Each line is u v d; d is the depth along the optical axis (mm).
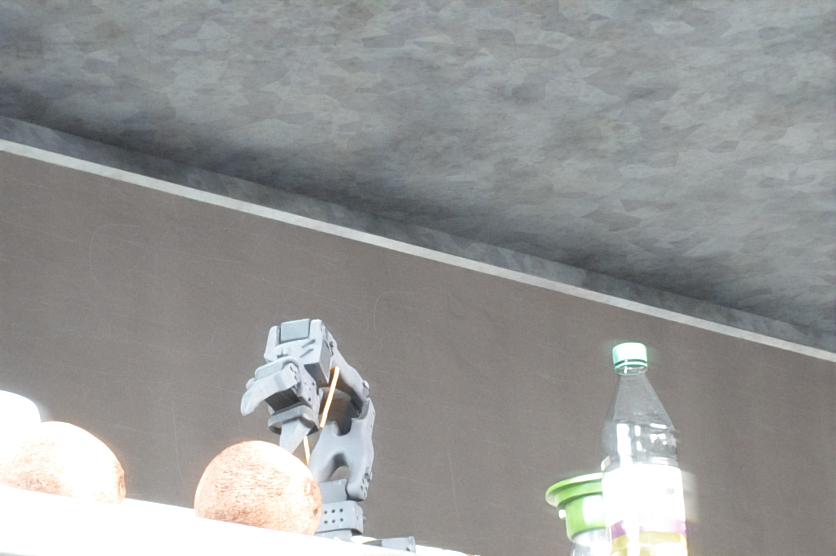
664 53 1166
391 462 5625
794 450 6569
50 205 5243
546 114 1222
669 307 1460
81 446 2061
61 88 1165
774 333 1516
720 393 6452
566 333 6147
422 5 1107
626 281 1444
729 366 6512
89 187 5327
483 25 1128
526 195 1317
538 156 1270
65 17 1099
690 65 1179
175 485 5208
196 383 5336
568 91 1199
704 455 6329
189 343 5361
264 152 1246
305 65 1157
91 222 5298
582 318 6204
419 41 1140
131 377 5228
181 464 5237
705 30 1145
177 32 1118
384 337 5742
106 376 5187
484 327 5967
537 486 5902
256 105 1194
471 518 5727
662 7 1121
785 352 6684
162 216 5432
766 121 1245
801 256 1423
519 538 5805
